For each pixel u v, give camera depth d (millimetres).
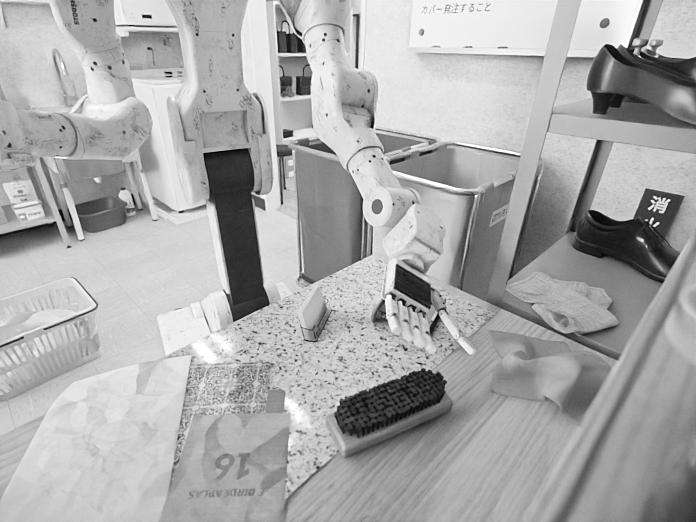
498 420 530
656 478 160
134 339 1911
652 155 1375
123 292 2265
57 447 486
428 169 1793
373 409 488
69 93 2870
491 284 777
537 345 659
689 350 218
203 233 2968
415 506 431
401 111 2052
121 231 2986
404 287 615
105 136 771
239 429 507
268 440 494
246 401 548
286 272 2477
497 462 477
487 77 1683
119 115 793
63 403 546
